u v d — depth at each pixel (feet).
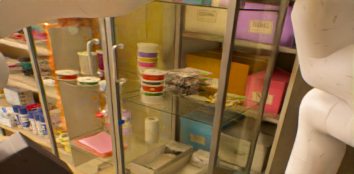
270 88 3.937
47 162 1.077
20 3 0.915
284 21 3.242
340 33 1.312
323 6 1.205
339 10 1.234
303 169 1.889
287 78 4.049
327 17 1.256
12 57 8.316
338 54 1.340
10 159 0.980
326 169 1.846
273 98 3.980
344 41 1.343
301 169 1.899
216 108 2.767
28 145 0.995
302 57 1.478
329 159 1.803
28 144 1.000
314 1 1.185
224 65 2.528
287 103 3.712
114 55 2.977
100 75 3.354
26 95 8.219
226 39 2.415
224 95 2.686
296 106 4.170
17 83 6.643
